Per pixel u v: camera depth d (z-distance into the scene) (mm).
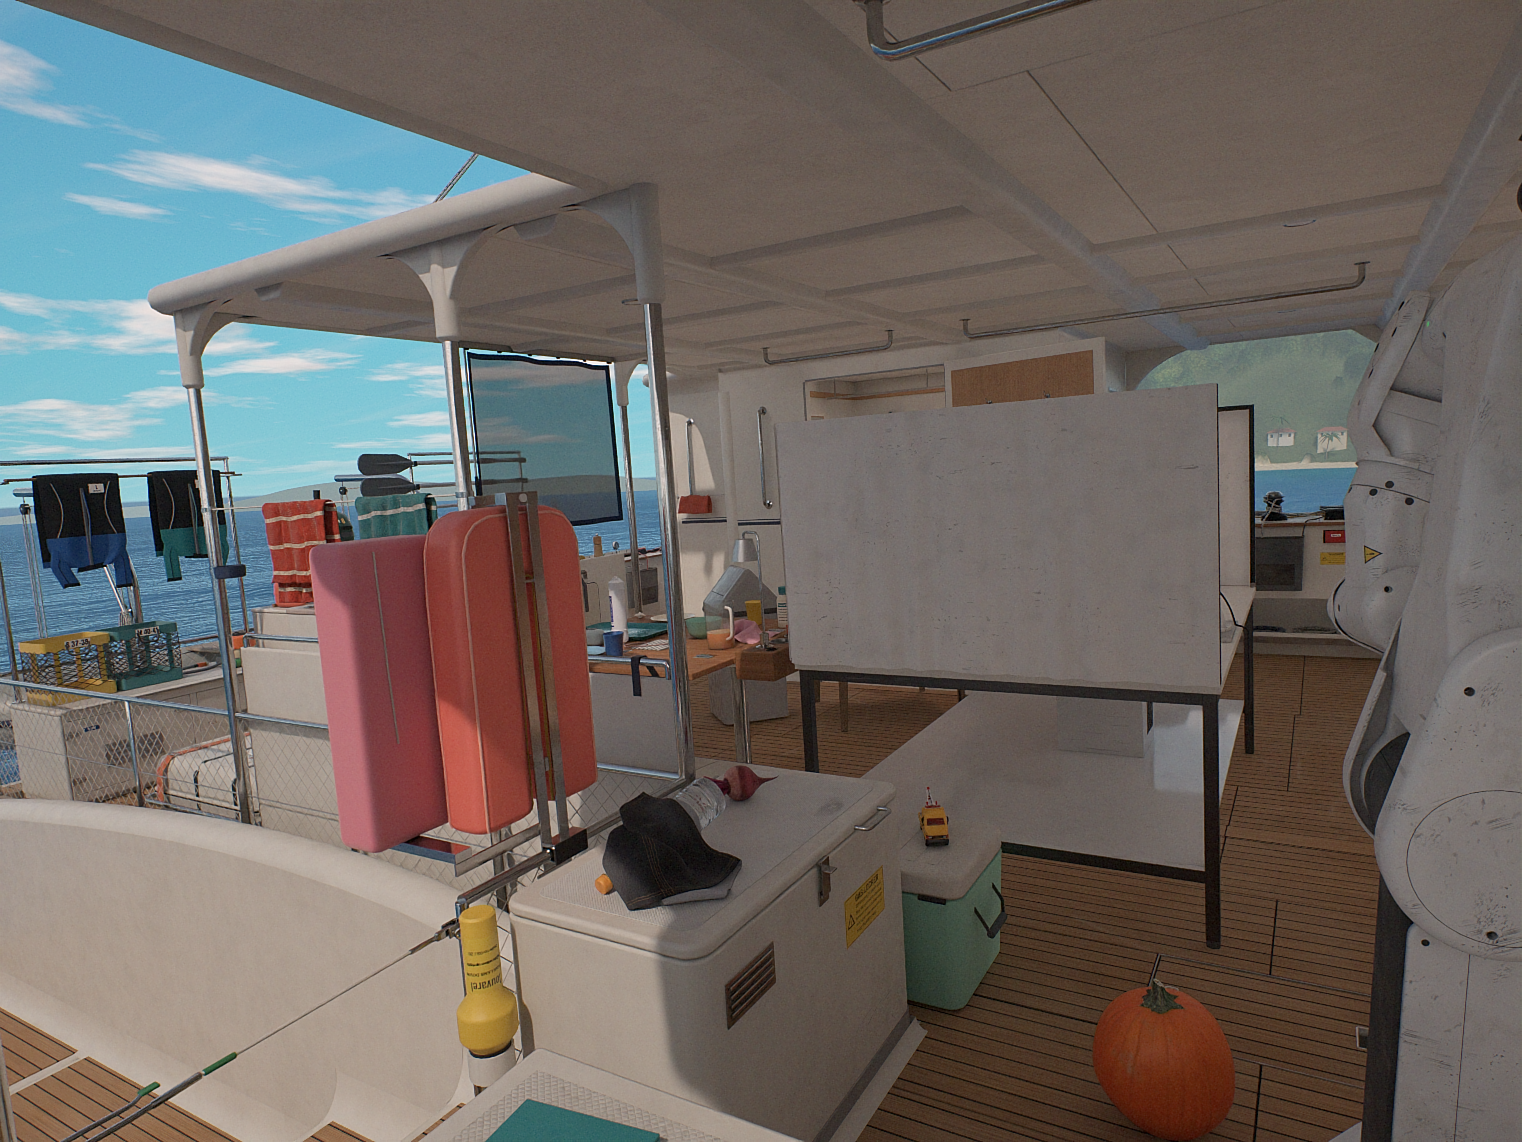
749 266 3101
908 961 2357
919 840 2502
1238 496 4062
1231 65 1692
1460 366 790
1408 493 949
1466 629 729
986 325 4867
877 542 2851
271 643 5498
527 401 4591
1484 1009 780
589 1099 643
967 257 3178
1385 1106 830
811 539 2968
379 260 2708
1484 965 776
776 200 2359
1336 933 2581
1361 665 5523
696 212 2421
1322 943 2535
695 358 5470
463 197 2345
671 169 2070
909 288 3682
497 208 2292
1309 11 1497
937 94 1740
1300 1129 1861
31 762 4487
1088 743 3537
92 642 4539
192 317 3155
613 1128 596
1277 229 3056
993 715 4132
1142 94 1805
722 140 1909
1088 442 2503
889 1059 2128
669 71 1567
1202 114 1936
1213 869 2516
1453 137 2199
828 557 2956
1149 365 6625
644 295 2177
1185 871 2553
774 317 4175
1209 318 5003
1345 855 3054
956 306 4152
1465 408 762
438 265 2516
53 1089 3476
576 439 4893
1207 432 2359
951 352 5281
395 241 2505
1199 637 2437
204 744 4024
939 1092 2037
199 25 1319
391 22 1345
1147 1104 1782
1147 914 2752
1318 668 5517
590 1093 649
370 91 1570
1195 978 2412
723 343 4801
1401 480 952
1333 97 1887
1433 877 737
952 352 5278
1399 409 953
